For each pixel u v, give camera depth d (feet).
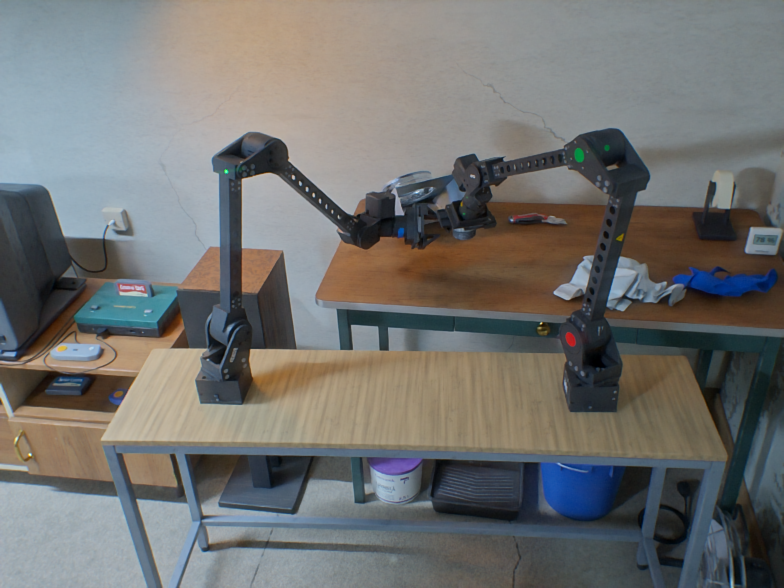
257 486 7.927
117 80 7.791
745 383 7.637
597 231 7.066
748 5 6.439
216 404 5.559
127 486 5.567
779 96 6.777
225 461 8.388
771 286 6.036
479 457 5.131
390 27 7.019
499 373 5.709
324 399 5.546
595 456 5.044
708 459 4.964
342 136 7.673
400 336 8.911
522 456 5.094
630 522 7.474
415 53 7.104
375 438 5.182
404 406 5.442
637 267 6.255
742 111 6.894
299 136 7.758
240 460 8.278
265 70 7.450
